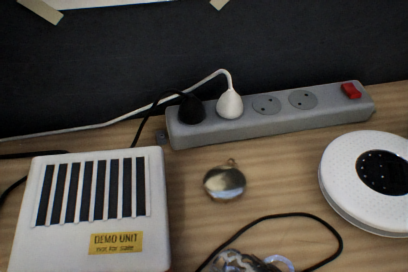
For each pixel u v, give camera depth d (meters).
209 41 0.498
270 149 0.521
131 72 0.509
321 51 0.544
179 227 0.446
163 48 0.492
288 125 0.523
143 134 0.542
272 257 0.381
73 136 0.541
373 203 0.431
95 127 0.547
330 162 0.470
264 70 0.549
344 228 0.443
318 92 0.543
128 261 0.367
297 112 0.518
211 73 0.535
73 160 0.448
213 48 0.507
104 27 0.457
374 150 0.481
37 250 0.375
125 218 0.397
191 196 0.474
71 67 0.487
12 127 0.538
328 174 0.460
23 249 0.376
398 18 0.528
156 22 0.465
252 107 0.525
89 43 0.468
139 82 0.523
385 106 0.572
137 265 0.365
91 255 0.371
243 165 0.504
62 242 0.381
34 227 0.391
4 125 0.532
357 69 0.582
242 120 0.509
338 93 0.541
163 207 0.407
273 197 0.471
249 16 0.483
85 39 0.463
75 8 0.429
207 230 0.443
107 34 0.464
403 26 0.540
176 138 0.500
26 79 0.487
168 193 0.477
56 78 0.494
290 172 0.495
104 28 0.458
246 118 0.512
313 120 0.525
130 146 0.512
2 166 0.508
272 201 0.467
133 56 0.493
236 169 0.483
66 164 0.443
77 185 0.424
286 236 0.437
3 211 0.463
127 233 0.385
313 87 0.550
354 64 0.573
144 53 0.492
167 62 0.509
